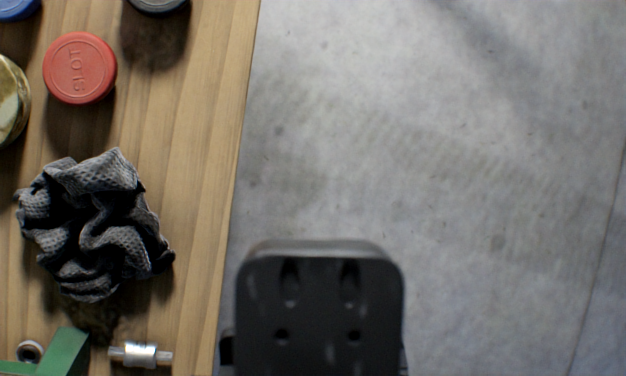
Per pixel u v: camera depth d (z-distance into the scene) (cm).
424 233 133.2
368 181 127.6
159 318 55.6
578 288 147.6
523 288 143.1
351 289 14.8
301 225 126.2
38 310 52.7
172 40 50.6
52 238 48.2
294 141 122.1
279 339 14.9
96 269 50.4
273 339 14.7
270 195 123.3
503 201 136.4
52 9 47.6
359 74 122.2
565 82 133.9
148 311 55.2
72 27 48.3
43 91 48.9
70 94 46.2
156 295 55.1
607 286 150.1
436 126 128.5
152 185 52.9
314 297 14.7
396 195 129.7
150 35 50.1
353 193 127.4
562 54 132.2
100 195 47.6
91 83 46.4
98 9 48.5
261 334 14.7
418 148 128.6
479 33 126.3
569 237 143.3
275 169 122.4
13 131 45.8
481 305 141.1
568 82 134.1
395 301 14.7
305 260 14.6
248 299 14.7
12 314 52.2
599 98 137.1
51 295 52.7
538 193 138.3
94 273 50.4
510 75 130.1
